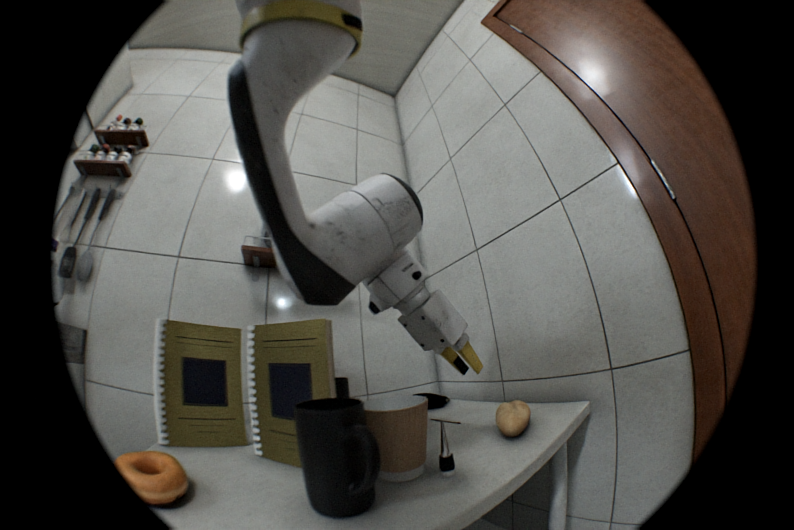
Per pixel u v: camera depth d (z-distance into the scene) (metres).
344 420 0.195
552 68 0.455
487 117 0.703
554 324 0.473
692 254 0.216
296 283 0.205
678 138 0.222
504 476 0.198
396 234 0.248
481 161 0.725
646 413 0.243
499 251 0.643
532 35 0.502
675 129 0.224
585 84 0.390
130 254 0.406
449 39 0.919
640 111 0.284
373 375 0.696
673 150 0.238
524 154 0.577
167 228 0.502
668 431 0.189
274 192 0.166
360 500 0.162
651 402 0.242
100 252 0.337
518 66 0.572
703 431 0.122
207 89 0.711
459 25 0.846
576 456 0.337
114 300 0.341
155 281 0.440
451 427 0.425
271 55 0.113
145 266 0.431
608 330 0.359
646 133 0.284
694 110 0.173
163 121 0.556
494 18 0.624
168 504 0.080
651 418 0.230
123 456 0.083
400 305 0.334
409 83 1.275
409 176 1.144
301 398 0.298
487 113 0.703
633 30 0.226
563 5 0.370
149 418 0.300
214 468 0.195
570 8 0.354
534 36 0.496
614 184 0.364
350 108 1.156
